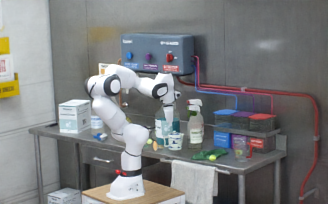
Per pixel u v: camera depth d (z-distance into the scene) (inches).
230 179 162.51
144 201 137.23
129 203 136.27
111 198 139.62
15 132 191.30
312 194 147.85
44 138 200.11
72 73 194.53
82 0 186.96
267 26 148.81
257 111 154.22
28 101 194.09
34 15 192.93
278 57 148.23
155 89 144.49
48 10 196.89
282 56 147.50
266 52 150.08
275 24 147.36
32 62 193.98
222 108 160.75
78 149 194.93
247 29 152.45
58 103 200.89
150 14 171.08
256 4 149.78
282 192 153.08
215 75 160.56
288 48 146.17
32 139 196.49
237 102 157.57
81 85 192.75
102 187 147.61
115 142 163.37
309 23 141.75
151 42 165.69
